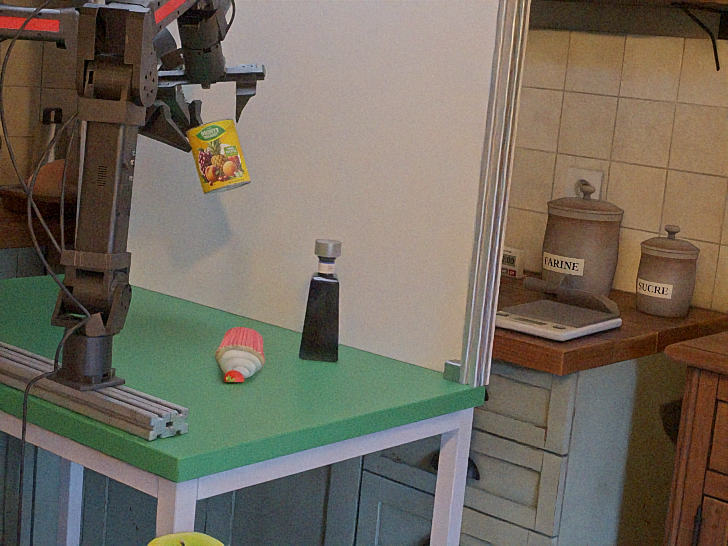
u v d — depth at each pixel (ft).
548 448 6.996
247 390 5.819
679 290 7.944
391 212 6.619
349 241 6.813
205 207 7.495
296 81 6.975
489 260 6.144
